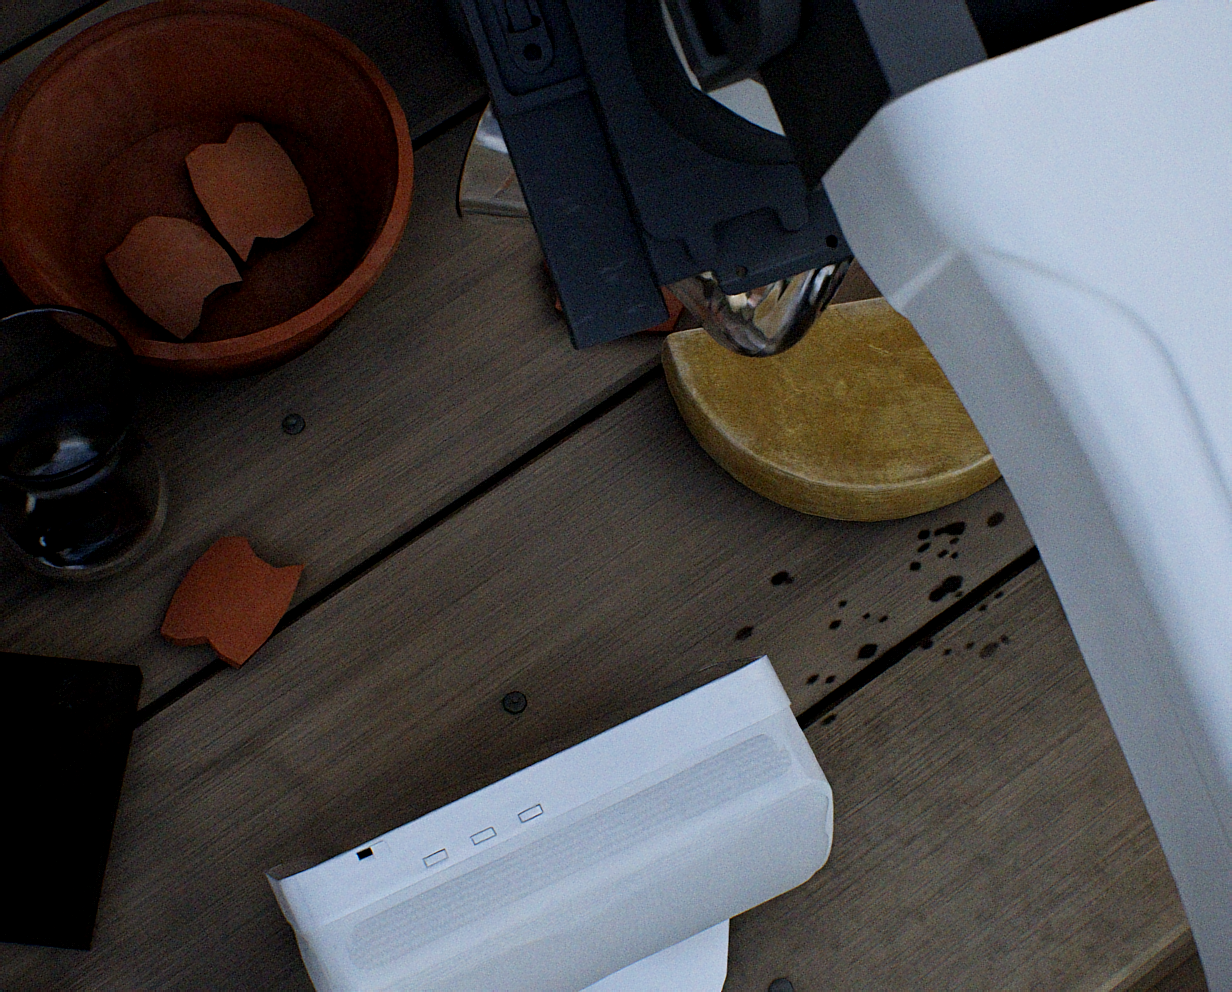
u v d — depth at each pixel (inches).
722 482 36.69
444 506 36.57
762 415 35.90
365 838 30.37
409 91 39.27
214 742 35.00
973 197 15.40
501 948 29.72
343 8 39.86
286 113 38.46
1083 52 15.54
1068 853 34.54
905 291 16.79
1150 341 15.42
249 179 37.94
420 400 37.14
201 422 36.95
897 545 36.33
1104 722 35.31
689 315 37.77
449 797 30.92
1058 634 35.82
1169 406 15.40
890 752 35.08
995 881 34.37
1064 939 34.07
